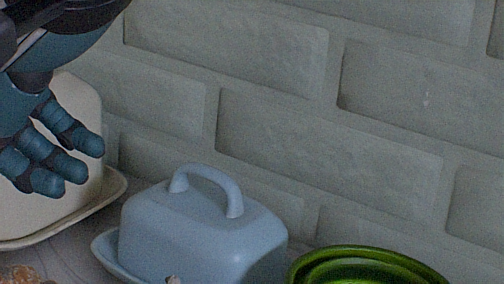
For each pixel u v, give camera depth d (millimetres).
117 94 824
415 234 692
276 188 755
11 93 400
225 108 758
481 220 654
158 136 814
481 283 669
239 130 756
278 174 750
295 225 753
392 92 665
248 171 767
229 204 629
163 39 774
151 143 820
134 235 648
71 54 386
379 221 707
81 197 746
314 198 736
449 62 634
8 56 299
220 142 772
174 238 623
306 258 596
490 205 646
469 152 646
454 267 678
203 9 740
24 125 487
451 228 670
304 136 721
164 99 793
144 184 822
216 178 631
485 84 622
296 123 721
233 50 735
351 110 690
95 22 362
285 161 739
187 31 756
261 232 628
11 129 419
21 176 475
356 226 718
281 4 699
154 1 767
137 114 817
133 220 646
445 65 636
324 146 713
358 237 720
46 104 494
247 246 612
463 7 614
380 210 703
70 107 706
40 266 670
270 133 739
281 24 702
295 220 752
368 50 666
